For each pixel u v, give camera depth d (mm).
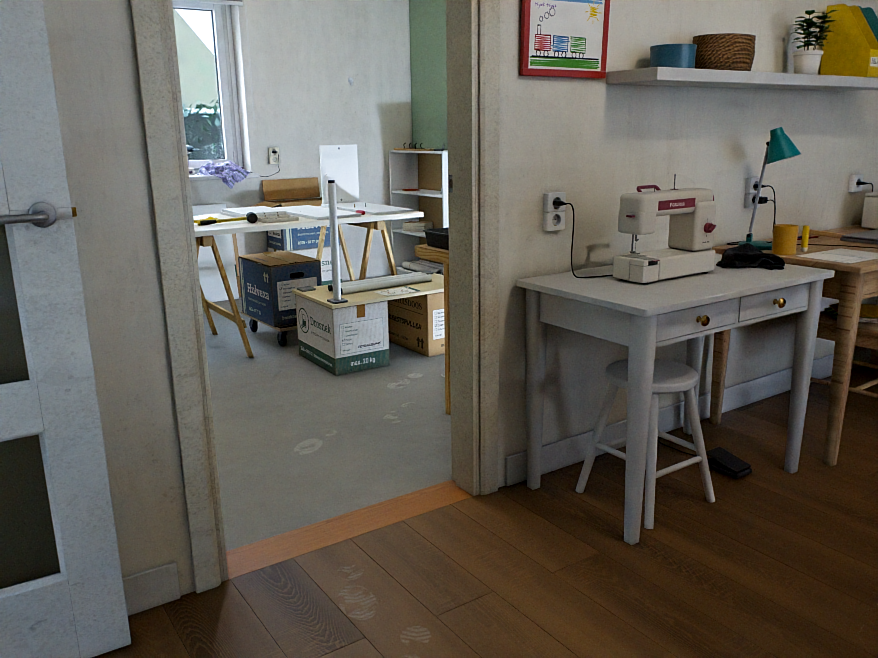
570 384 2766
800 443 2725
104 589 1799
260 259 4493
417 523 2432
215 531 2078
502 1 2264
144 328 1870
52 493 1694
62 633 1768
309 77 5908
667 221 2884
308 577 2145
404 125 6465
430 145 6315
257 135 5770
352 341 3925
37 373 1624
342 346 3899
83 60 1678
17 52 1485
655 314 2077
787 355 3553
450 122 2403
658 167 2795
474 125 2298
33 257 1574
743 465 2728
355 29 6041
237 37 5602
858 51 3049
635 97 2656
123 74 1729
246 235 5881
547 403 2718
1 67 1476
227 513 2515
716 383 3152
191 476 2000
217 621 1958
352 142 6225
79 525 1737
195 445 1989
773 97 3096
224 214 4618
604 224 2697
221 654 1833
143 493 1953
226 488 2692
